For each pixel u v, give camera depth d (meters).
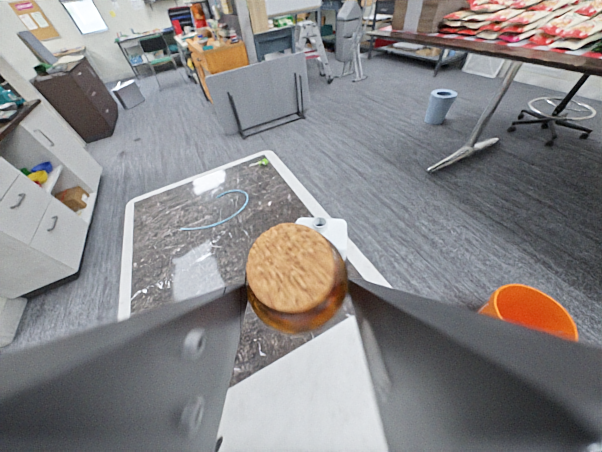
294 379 0.379
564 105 1.799
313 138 2.366
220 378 0.075
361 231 1.475
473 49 0.924
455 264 1.245
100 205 2.012
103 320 1.264
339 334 0.418
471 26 1.024
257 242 0.082
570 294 1.070
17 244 1.145
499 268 1.200
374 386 0.074
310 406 0.353
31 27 4.313
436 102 2.115
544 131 1.989
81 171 1.929
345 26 3.722
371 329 0.074
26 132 1.523
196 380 0.059
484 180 1.659
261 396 0.368
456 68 3.293
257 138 2.512
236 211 0.676
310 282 0.075
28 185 1.337
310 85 3.492
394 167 1.884
